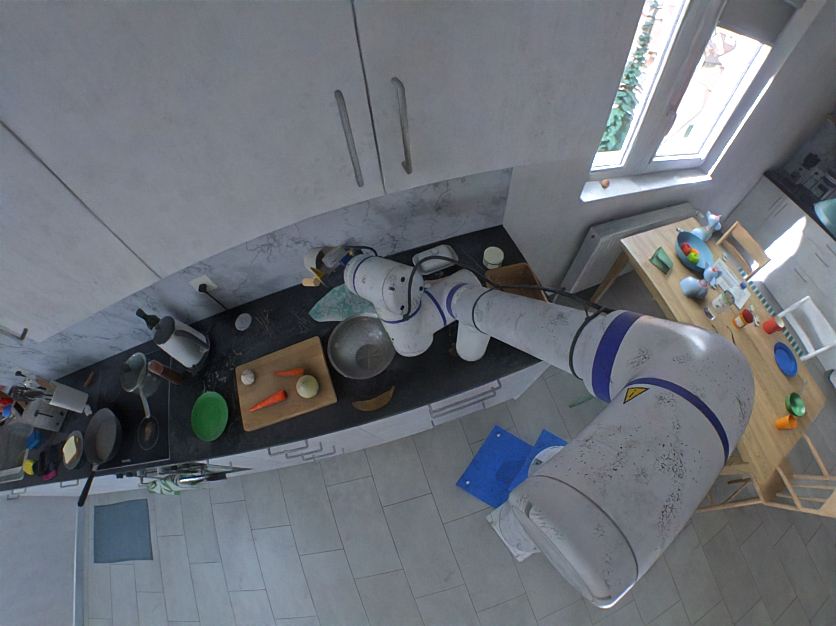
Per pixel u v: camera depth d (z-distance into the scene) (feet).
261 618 3.540
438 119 1.476
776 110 3.241
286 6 0.774
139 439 2.764
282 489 5.016
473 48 1.152
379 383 3.131
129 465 2.576
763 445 2.524
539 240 4.888
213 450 2.761
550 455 2.643
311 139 1.349
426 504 4.834
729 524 3.578
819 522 2.963
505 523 1.717
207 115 1.016
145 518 4.393
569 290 6.163
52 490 3.088
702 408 0.494
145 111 0.852
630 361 0.804
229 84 0.950
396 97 1.300
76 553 3.548
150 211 1.245
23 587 2.271
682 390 0.547
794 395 2.668
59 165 0.786
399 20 0.962
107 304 1.563
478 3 0.951
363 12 0.893
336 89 1.169
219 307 3.637
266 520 4.660
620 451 0.518
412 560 4.272
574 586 0.491
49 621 2.342
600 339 0.941
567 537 0.424
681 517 0.400
